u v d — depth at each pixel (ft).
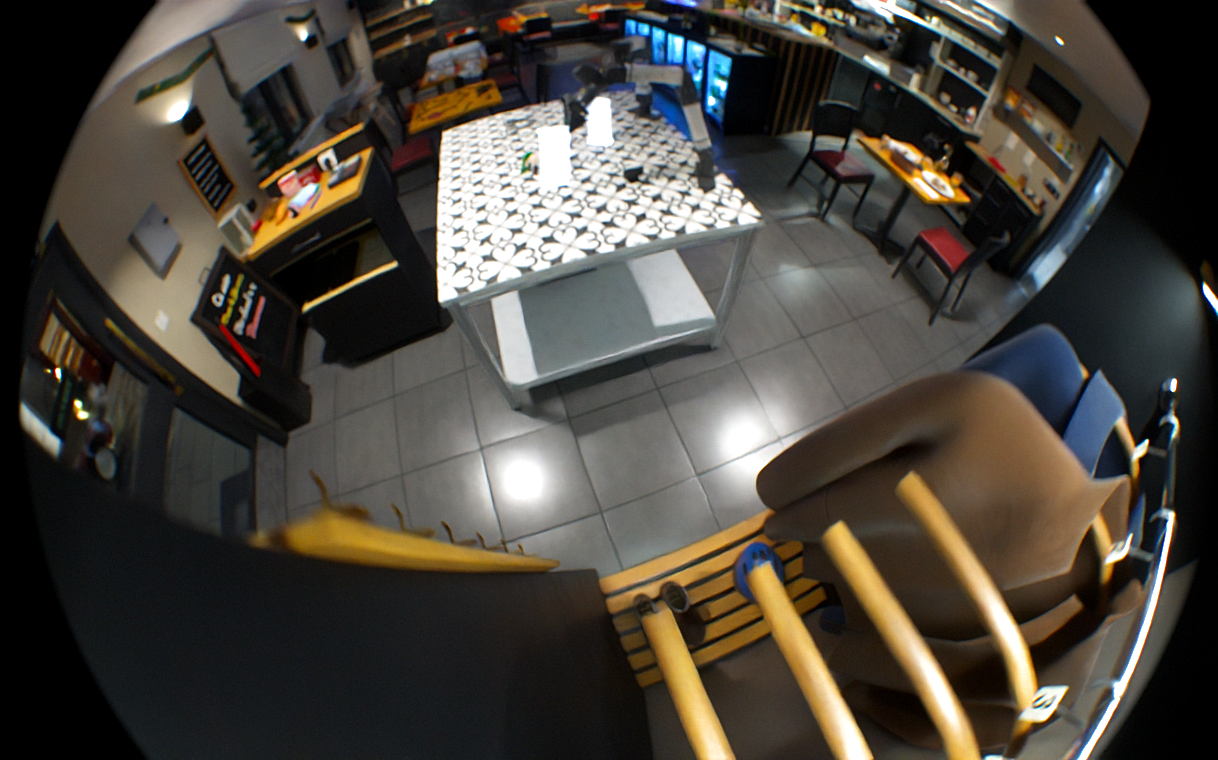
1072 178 3.739
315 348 6.766
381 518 5.182
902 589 1.249
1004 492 0.740
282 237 3.562
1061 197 4.529
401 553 0.527
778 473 2.304
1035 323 1.132
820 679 0.451
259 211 5.478
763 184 8.867
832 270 7.413
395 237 5.037
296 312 6.344
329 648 0.320
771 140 10.213
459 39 12.333
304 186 3.902
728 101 9.026
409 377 6.353
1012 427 0.717
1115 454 0.543
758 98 9.070
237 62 2.884
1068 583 0.488
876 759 1.017
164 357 2.630
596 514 5.283
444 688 0.528
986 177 7.241
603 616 3.525
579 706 1.267
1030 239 6.499
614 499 5.375
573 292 6.126
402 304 5.732
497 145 4.933
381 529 0.491
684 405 6.023
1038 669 0.425
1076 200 4.003
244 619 0.206
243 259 4.789
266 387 4.719
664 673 0.524
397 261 5.045
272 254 3.653
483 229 3.941
